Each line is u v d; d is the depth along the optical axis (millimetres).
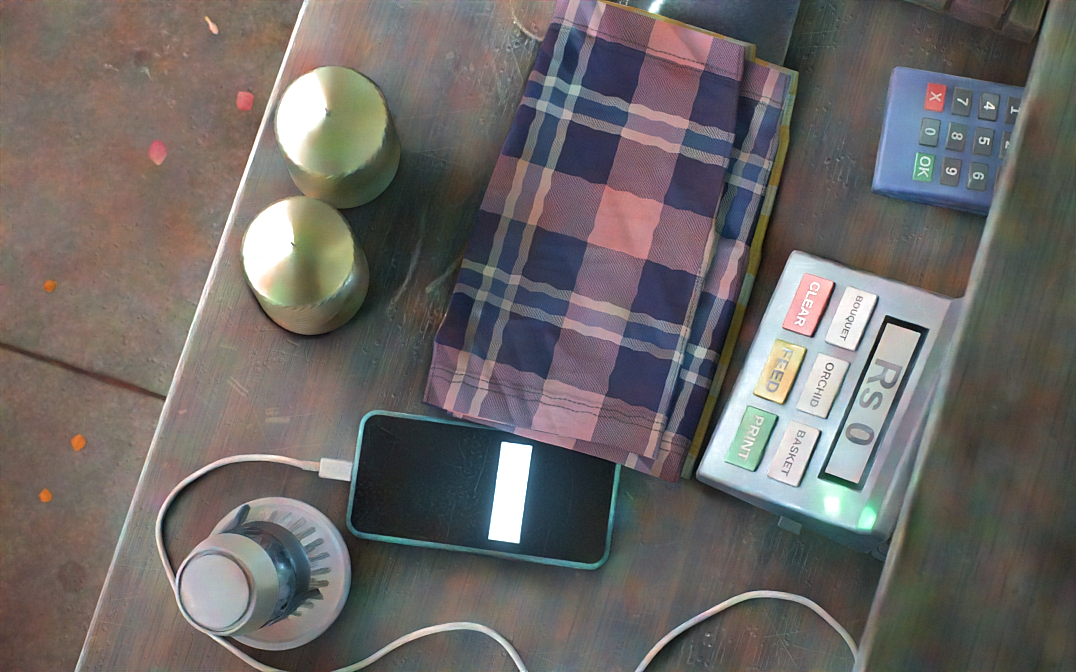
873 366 1504
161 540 1559
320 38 1609
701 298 1574
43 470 2334
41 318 2355
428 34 1608
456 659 1550
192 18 2397
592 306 1572
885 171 1568
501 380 1565
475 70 1605
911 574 867
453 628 1549
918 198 1572
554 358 1567
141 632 1554
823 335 1527
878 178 1568
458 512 1552
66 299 2358
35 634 2312
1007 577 866
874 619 866
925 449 874
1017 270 882
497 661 1549
